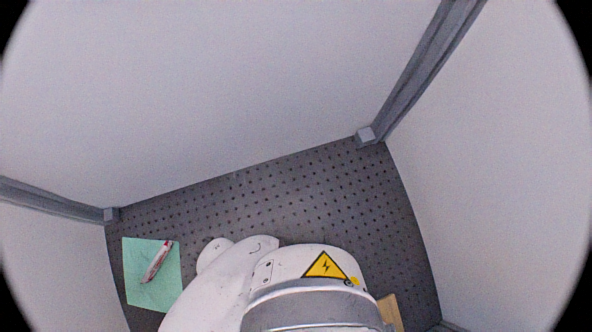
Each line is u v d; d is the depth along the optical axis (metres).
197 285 0.152
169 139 0.329
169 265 0.471
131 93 0.209
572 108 0.097
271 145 0.485
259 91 0.304
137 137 0.287
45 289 0.204
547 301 0.129
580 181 0.099
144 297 0.436
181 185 0.522
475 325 0.286
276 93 0.321
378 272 0.474
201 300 0.136
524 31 0.125
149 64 0.187
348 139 0.582
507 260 0.223
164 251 0.452
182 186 0.531
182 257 0.481
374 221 0.519
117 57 0.158
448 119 0.324
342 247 0.496
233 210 0.522
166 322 0.117
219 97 0.286
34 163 0.197
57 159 0.226
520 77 0.158
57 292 0.232
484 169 0.266
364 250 0.492
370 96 0.412
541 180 0.158
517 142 0.191
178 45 0.184
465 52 0.233
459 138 0.310
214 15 0.169
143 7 0.127
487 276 0.269
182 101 0.263
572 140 0.105
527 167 0.180
